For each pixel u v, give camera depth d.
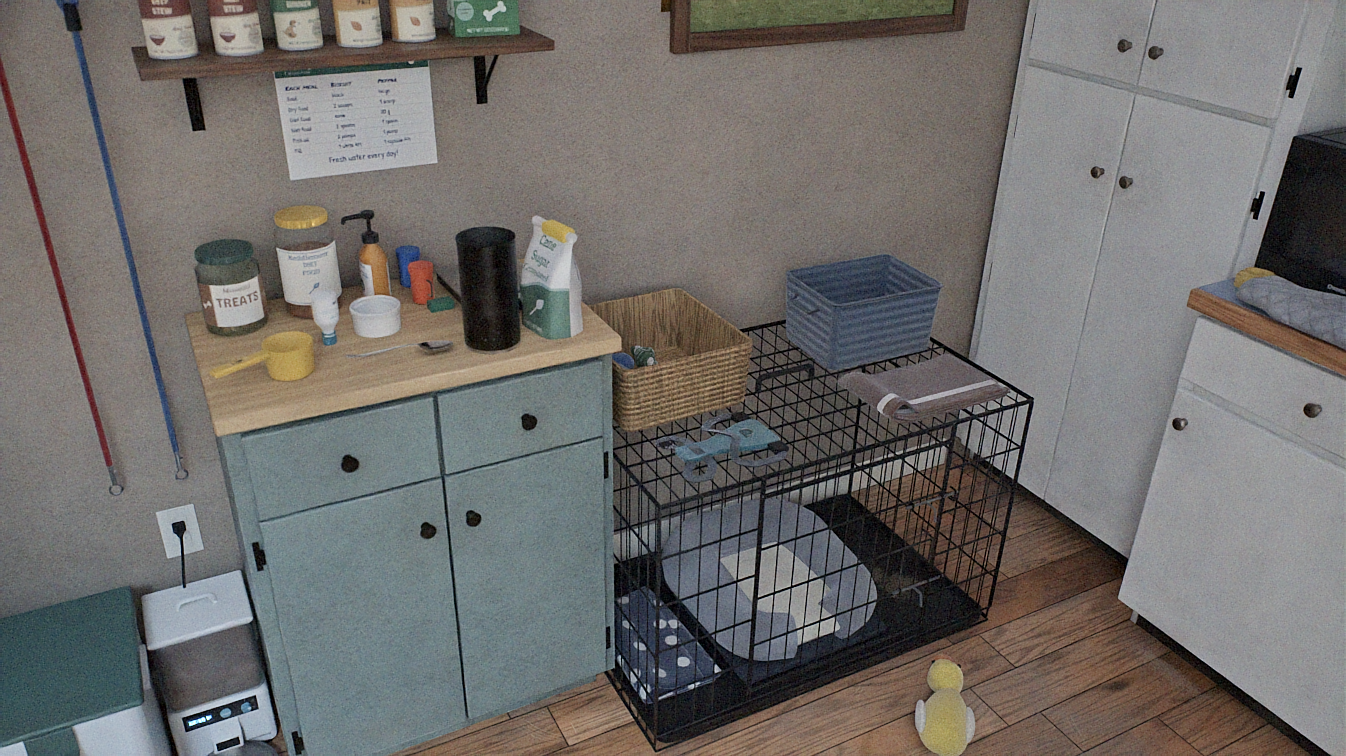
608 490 2.065
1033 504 3.024
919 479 3.128
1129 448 2.561
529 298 1.879
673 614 2.523
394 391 1.722
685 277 2.469
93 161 1.782
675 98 2.255
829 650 2.426
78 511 2.025
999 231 2.802
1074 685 2.383
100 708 1.720
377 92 1.953
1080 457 2.709
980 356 2.968
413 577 1.907
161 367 1.983
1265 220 2.153
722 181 2.403
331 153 1.960
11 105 1.638
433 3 1.935
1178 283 2.343
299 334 1.755
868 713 2.295
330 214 2.011
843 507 2.966
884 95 2.518
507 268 1.762
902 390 2.251
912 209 2.719
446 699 2.071
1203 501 2.213
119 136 1.784
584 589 2.121
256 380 1.717
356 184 2.010
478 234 1.813
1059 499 2.807
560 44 2.083
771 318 2.650
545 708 2.288
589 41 2.109
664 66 2.211
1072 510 2.773
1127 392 2.532
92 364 1.922
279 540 1.746
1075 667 2.435
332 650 1.892
